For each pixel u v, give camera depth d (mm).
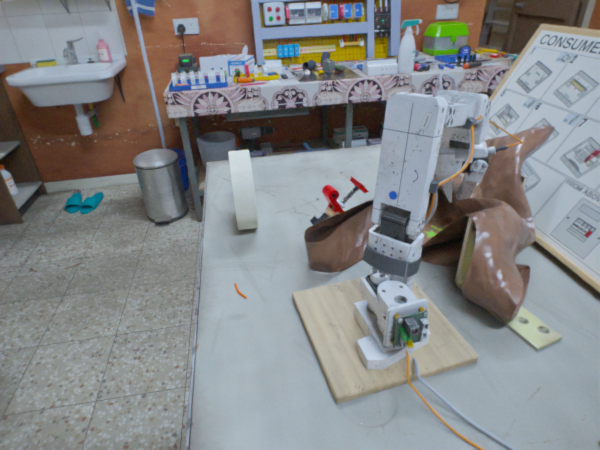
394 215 415
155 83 2515
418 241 419
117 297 1772
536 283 533
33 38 2278
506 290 432
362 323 455
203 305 523
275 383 415
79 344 1540
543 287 525
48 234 2268
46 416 1279
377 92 2055
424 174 379
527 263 570
